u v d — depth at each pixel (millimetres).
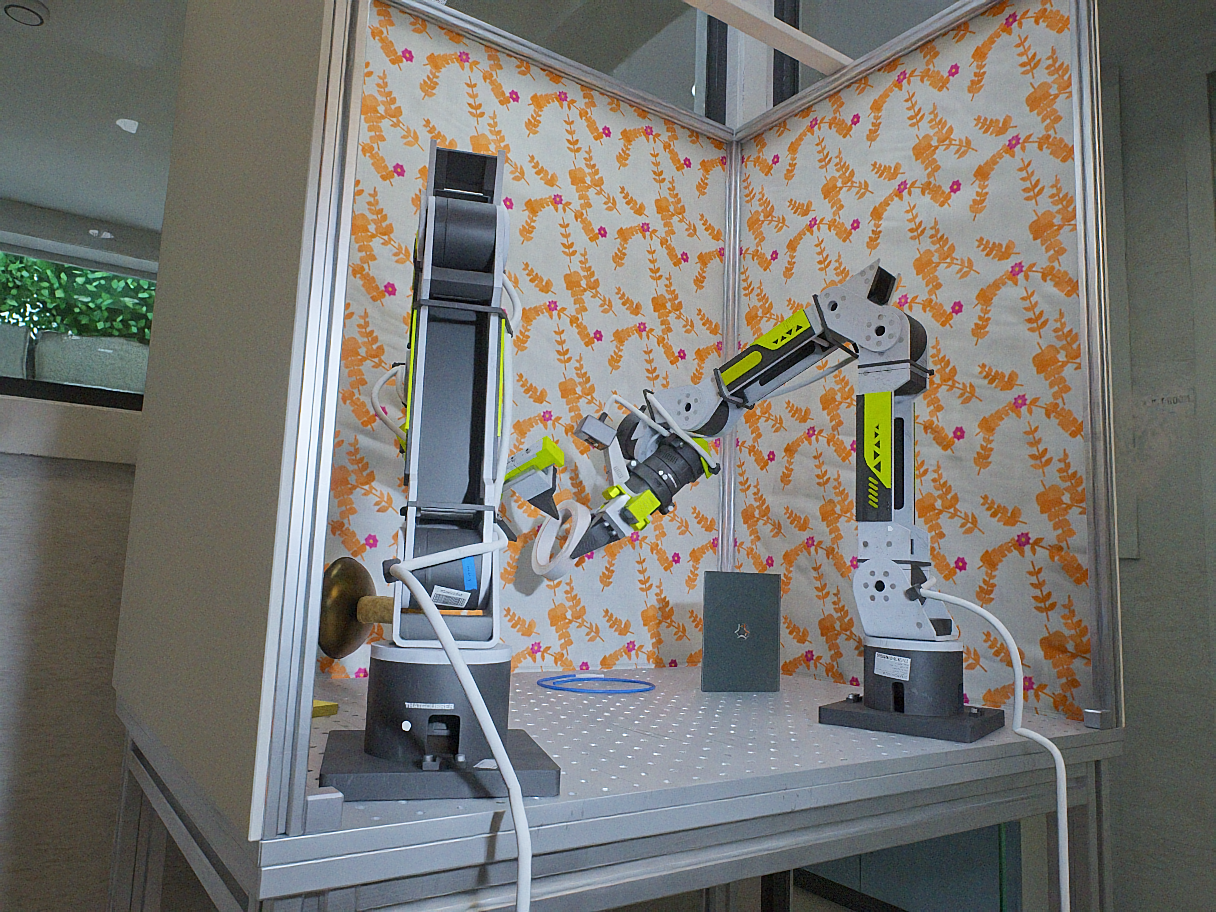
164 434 800
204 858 567
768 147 1444
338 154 485
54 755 954
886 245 1222
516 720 808
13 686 939
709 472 1090
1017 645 1006
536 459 968
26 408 958
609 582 1287
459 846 485
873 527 894
